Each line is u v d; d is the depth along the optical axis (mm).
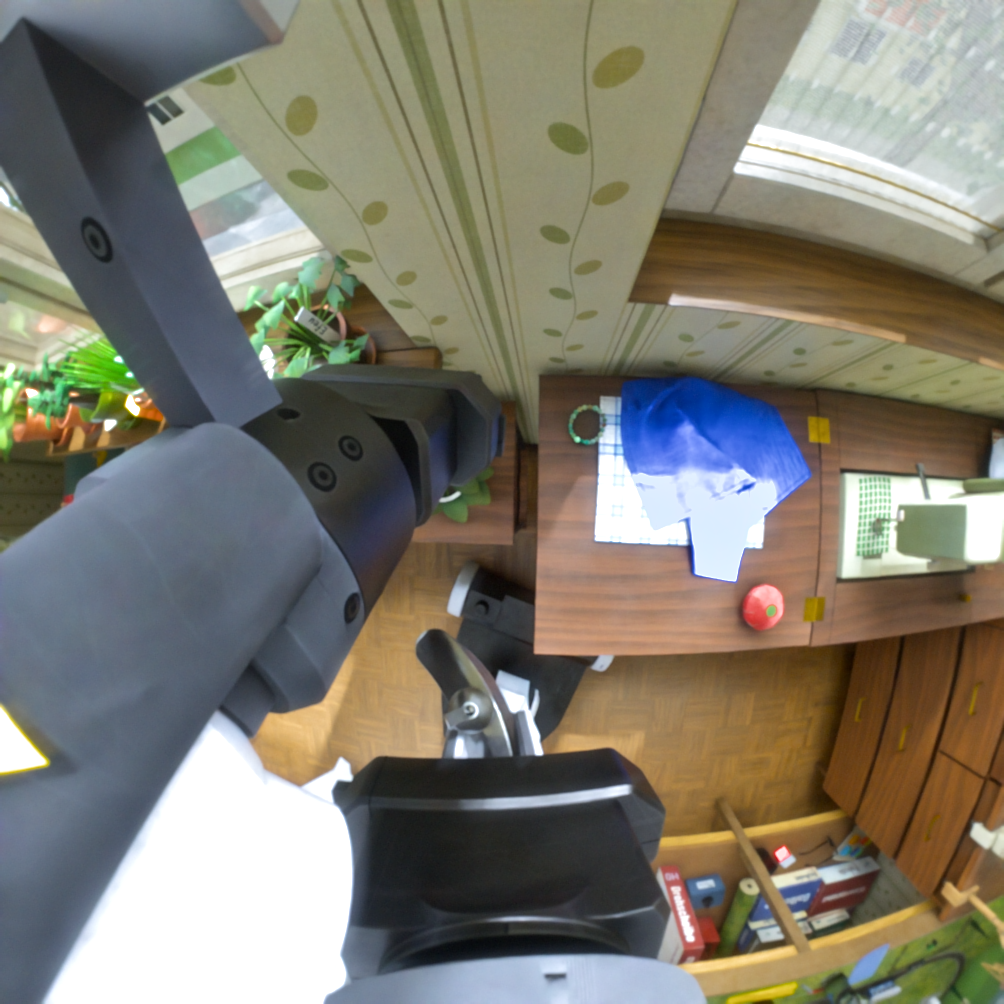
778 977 438
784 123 179
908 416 464
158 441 62
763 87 147
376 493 98
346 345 384
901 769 713
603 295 329
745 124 181
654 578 519
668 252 330
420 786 97
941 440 453
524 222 231
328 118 132
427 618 1339
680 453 497
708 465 497
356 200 198
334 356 360
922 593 459
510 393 676
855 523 477
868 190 212
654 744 1246
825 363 402
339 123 136
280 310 346
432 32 94
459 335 430
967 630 602
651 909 54
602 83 119
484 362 522
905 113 127
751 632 501
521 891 61
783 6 91
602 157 167
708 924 931
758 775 1193
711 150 213
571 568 532
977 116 98
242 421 74
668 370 515
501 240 253
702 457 494
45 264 246
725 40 122
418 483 137
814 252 310
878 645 935
